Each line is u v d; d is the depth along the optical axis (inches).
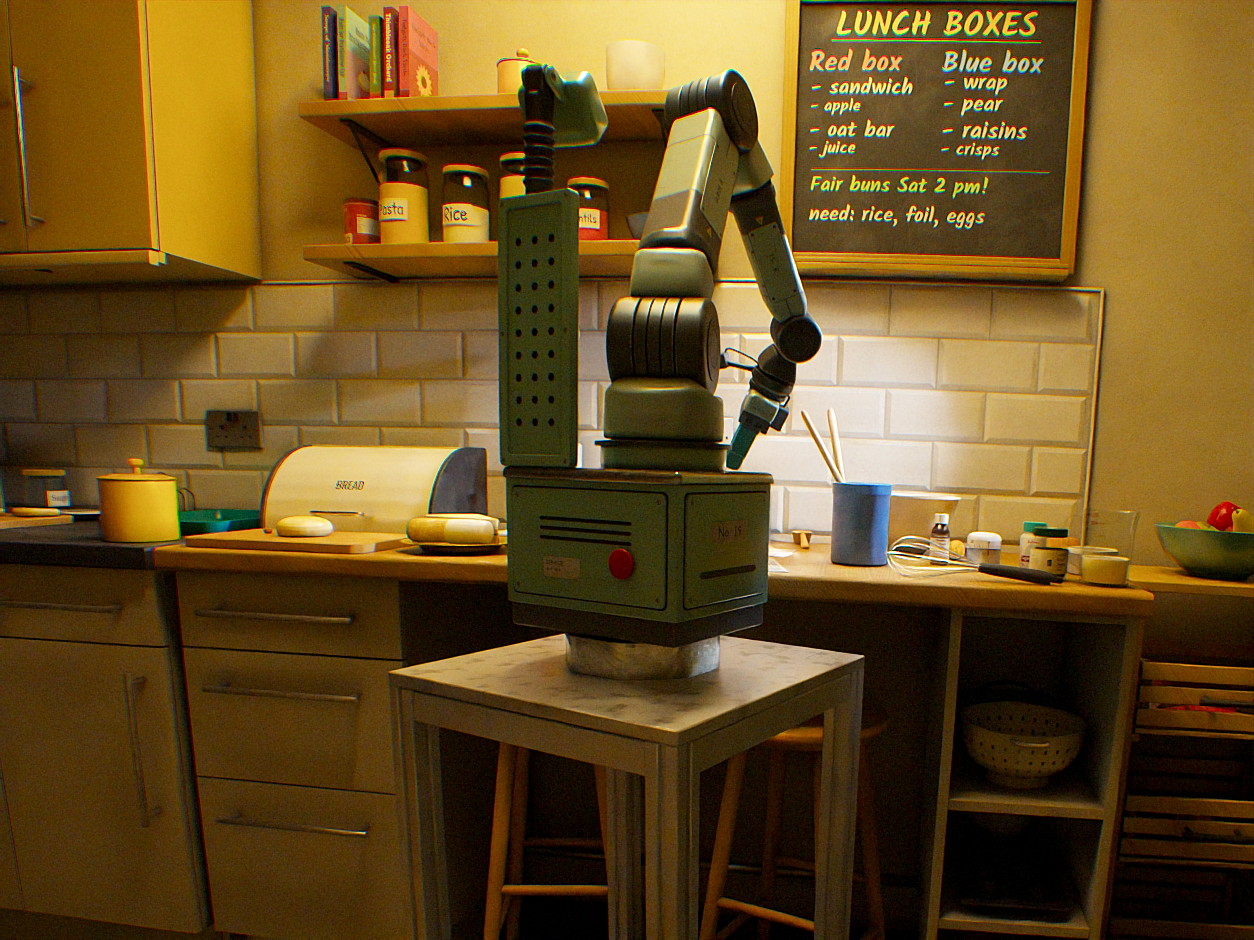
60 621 64.60
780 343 54.01
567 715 37.28
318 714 64.49
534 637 85.60
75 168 68.04
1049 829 79.81
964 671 80.06
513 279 40.64
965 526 78.95
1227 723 67.26
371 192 79.00
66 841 68.44
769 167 49.48
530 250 39.93
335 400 82.98
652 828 36.15
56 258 69.24
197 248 73.25
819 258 73.35
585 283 78.42
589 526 40.74
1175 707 71.89
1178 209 72.19
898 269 72.86
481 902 79.53
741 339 78.01
